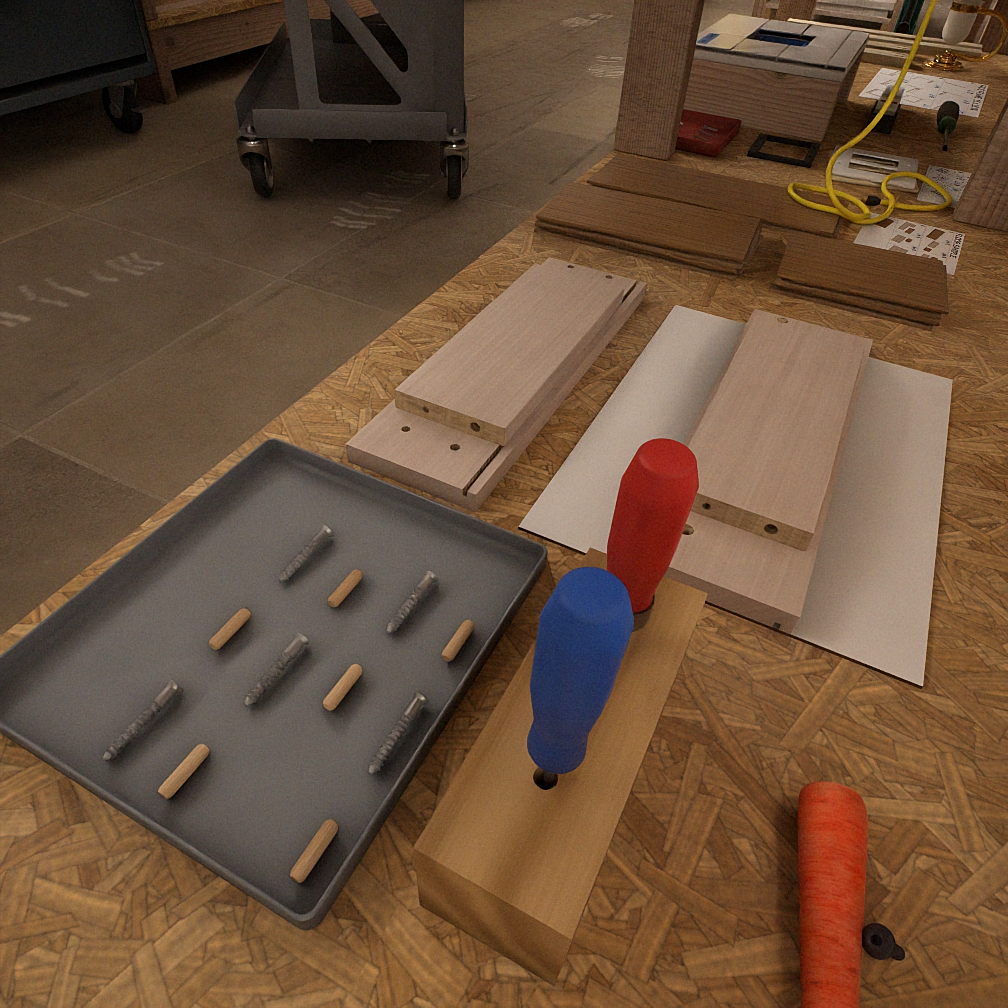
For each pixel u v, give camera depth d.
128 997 0.309
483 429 0.557
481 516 0.528
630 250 0.854
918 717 0.423
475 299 0.762
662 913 0.341
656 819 0.373
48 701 0.404
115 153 1.488
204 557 0.485
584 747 0.285
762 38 1.287
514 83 1.996
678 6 0.966
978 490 0.572
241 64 2.023
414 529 0.512
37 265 1.128
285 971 0.318
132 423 0.856
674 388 0.652
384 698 0.414
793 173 1.079
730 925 0.339
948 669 0.448
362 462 0.558
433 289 1.124
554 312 0.676
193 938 0.326
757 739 0.408
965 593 0.493
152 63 1.501
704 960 0.328
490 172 1.498
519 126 1.725
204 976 0.316
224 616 0.451
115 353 0.961
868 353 0.675
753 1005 0.316
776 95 1.180
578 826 0.300
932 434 0.618
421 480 0.537
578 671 0.235
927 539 0.526
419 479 0.538
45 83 1.359
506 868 0.287
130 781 0.374
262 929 0.330
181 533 0.499
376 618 0.455
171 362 0.951
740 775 0.392
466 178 1.468
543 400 0.605
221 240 1.218
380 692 0.417
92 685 0.413
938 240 0.921
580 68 2.145
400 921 0.334
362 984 0.316
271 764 0.383
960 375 0.693
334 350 0.988
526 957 0.311
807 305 0.782
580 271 0.779
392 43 1.740
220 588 0.467
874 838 0.371
